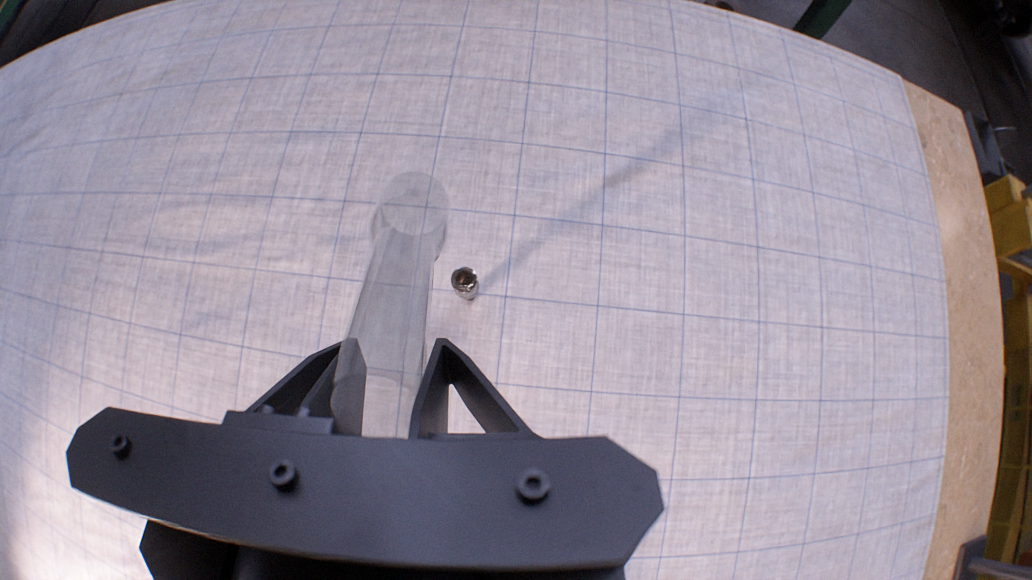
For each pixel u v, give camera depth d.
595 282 0.339
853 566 0.294
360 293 0.332
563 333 0.331
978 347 0.342
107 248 0.330
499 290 0.336
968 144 0.401
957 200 0.379
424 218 0.345
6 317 0.307
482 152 0.358
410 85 0.370
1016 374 0.785
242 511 0.057
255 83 0.369
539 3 0.395
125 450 0.060
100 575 0.261
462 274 0.283
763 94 0.384
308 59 0.375
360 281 0.334
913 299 0.348
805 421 0.322
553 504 0.060
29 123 0.361
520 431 0.106
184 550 0.076
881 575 0.291
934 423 0.323
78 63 0.380
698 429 0.319
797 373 0.330
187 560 0.074
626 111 0.371
